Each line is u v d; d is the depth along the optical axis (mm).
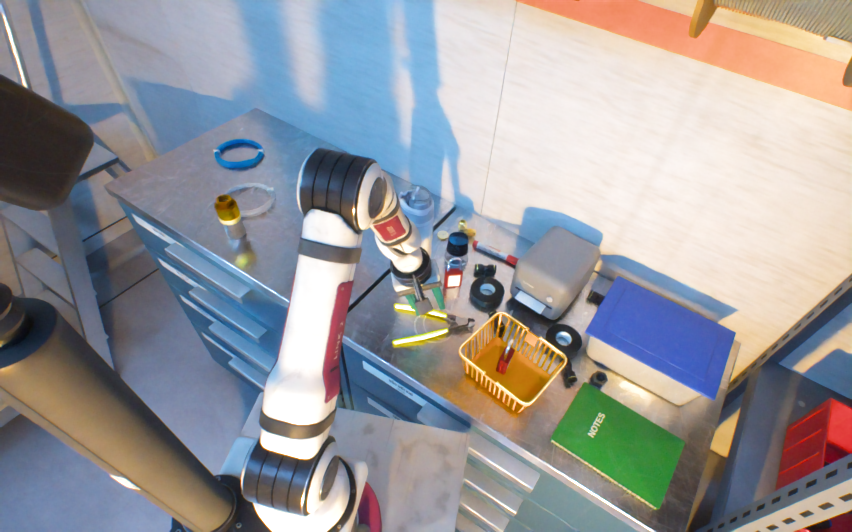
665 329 947
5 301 252
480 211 1251
